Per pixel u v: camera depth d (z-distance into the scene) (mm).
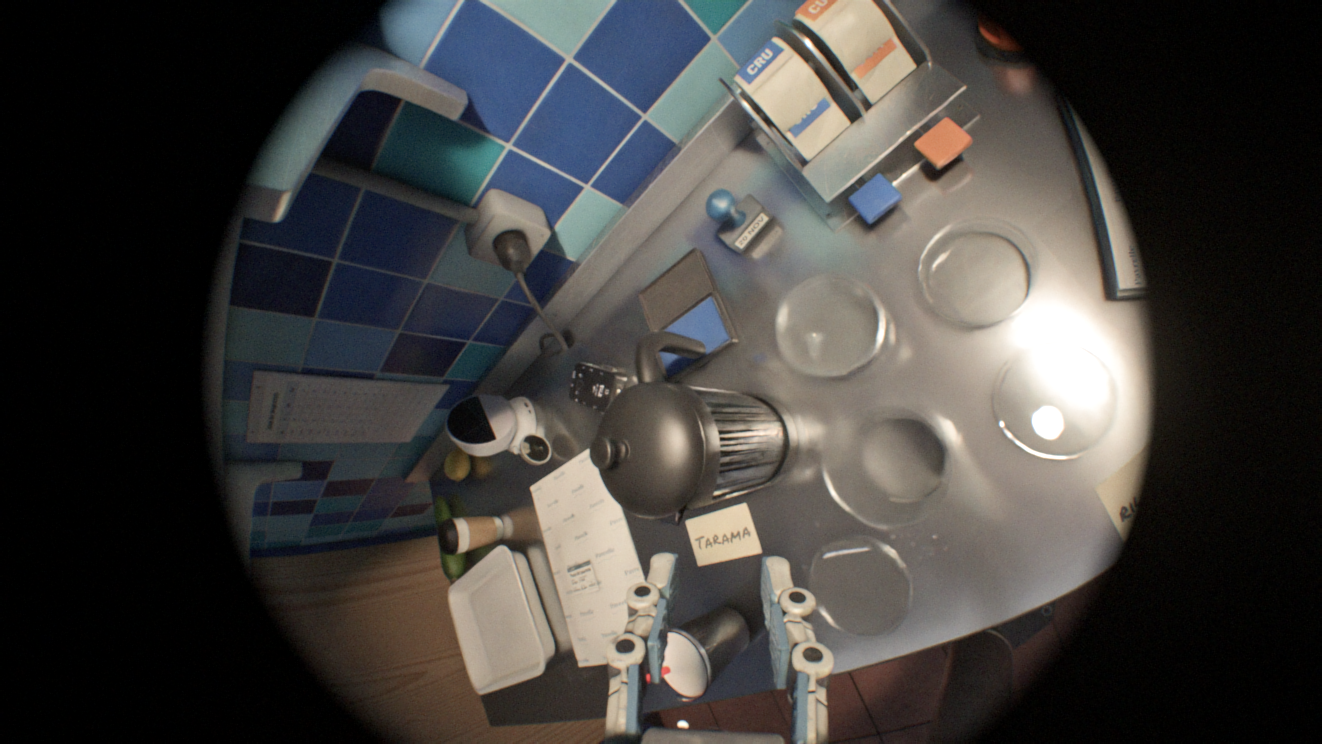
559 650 634
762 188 480
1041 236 309
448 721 1056
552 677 641
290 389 548
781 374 447
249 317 424
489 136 393
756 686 429
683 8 356
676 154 488
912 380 368
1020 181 320
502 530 751
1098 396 277
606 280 629
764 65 339
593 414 627
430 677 1102
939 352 355
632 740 115
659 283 563
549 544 664
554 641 643
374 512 1066
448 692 1110
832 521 400
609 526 574
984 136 339
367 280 470
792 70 331
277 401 554
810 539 412
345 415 658
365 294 486
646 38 370
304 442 668
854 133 355
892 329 382
